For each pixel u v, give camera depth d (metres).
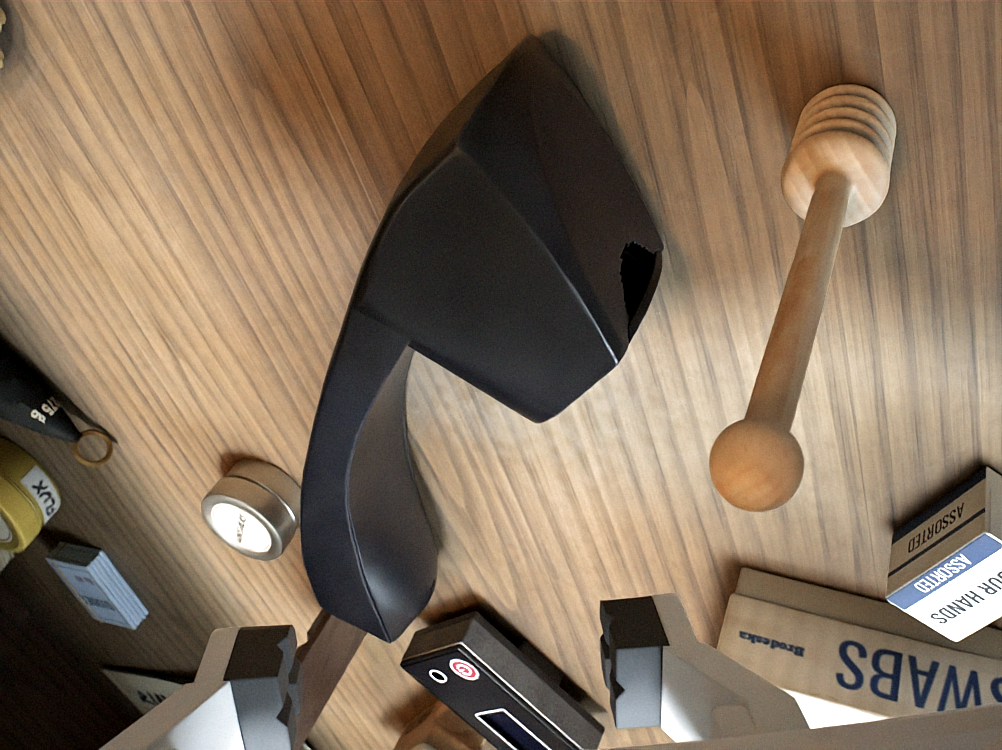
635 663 0.158
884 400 0.233
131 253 0.313
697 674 0.149
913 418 0.233
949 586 0.231
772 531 0.279
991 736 0.119
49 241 0.327
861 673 0.260
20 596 0.584
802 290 0.144
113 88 0.268
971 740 0.119
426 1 0.212
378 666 0.442
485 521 0.333
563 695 0.371
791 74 0.191
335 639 0.368
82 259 0.326
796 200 0.180
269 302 0.302
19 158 0.305
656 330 0.247
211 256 0.298
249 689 0.155
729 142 0.206
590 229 0.192
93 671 0.622
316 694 0.372
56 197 0.310
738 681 0.145
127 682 0.596
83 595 0.501
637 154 0.216
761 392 0.128
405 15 0.216
